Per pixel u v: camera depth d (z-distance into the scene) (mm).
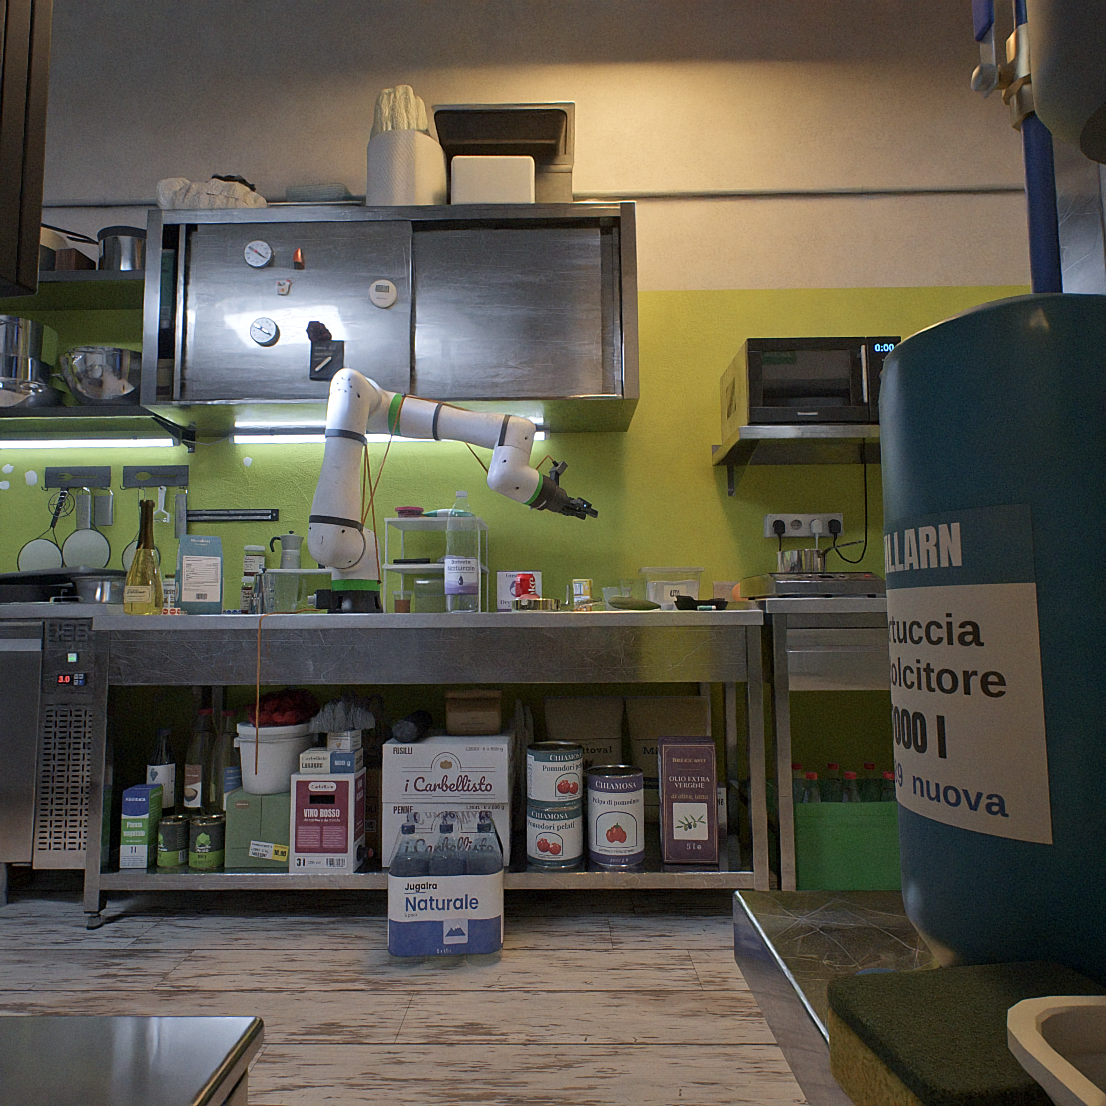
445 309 2297
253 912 1932
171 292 2348
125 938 1779
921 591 306
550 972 1592
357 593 1953
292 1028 1381
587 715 2337
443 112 2378
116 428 2614
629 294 2253
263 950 1709
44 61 532
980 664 282
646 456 2615
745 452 2393
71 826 1925
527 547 2594
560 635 1874
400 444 2633
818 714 2528
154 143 2746
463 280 2304
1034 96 305
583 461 2617
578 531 2596
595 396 2229
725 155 2705
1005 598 277
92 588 2320
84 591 2322
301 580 2597
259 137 2741
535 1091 1192
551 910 1929
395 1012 1435
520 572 2371
